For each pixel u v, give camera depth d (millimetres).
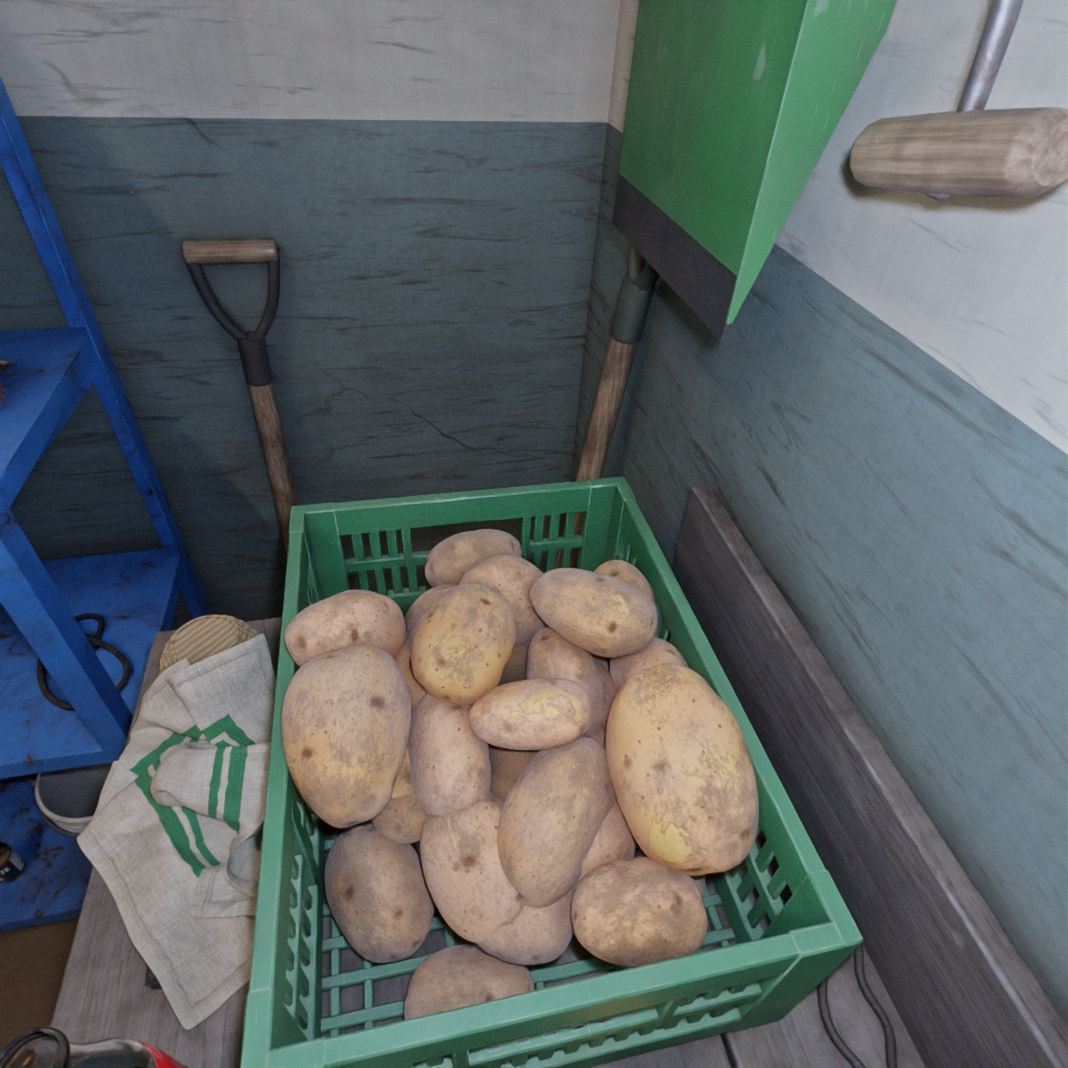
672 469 793
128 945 458
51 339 872
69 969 446
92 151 797
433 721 433
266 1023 305
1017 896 378
